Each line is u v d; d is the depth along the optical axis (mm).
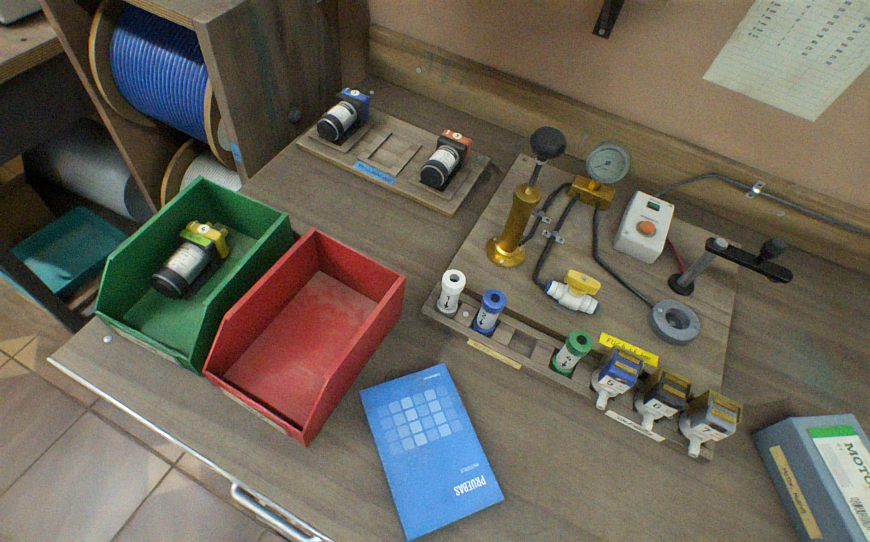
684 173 715
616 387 499
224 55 634
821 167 649
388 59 822
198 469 1189
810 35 554
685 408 528
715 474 507
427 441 481
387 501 461
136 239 508
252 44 671
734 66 612
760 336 616
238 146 742
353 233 648
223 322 464
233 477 461
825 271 693
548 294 588
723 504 490
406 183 696
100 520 1106
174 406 493
